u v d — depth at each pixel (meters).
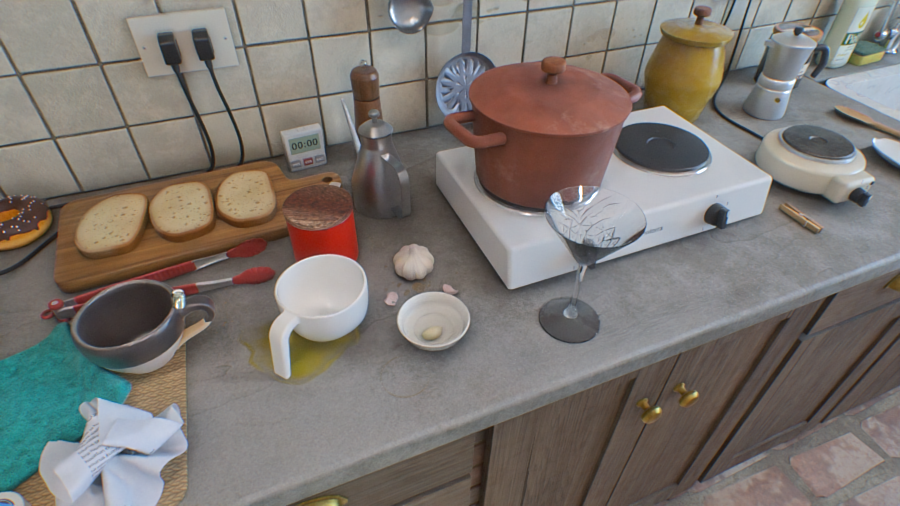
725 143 1.036
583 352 0.651
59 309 0.655
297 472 0.532
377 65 0.933
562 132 0.630
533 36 1.019
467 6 0.892
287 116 0.926
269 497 0.519
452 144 1.012
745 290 0.736
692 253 0.792
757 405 1.100
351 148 0.994
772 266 0.774
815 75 1.071
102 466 0.481
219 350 0.642
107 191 0.877
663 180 0.801
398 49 0.929
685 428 1.030
